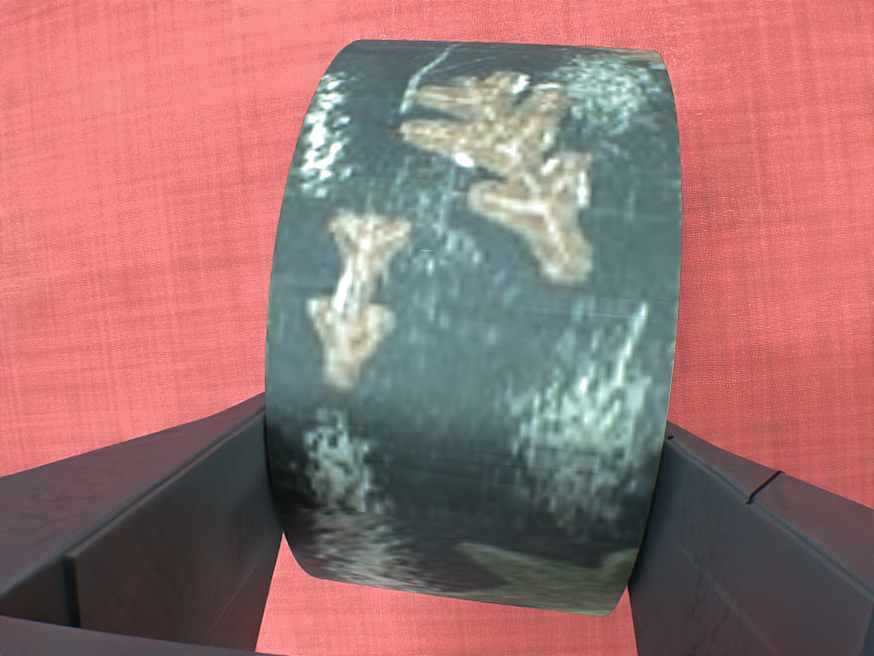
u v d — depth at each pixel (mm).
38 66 216
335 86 101
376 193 90
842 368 185
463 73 101
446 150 91
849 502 68
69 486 61
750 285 187
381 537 99
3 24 217
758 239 186
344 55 108
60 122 216
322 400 90
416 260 87
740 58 183
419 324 87
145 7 208
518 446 87
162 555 64
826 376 186
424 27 196
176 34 207
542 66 102
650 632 92
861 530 61
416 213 89
